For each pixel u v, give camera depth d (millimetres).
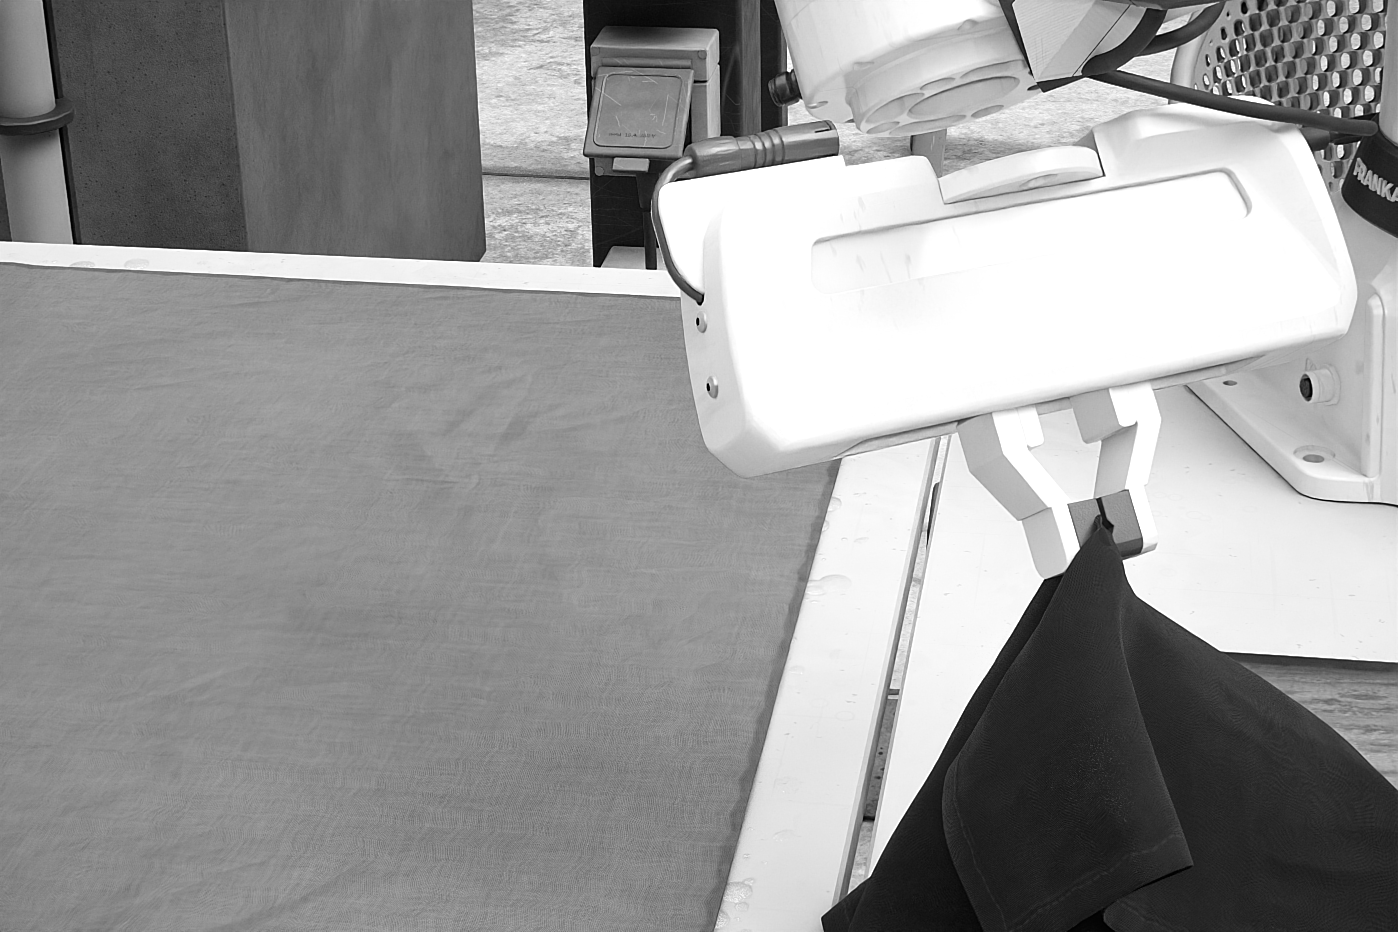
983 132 3822
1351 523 1090
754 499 1117
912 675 988
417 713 968
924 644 1008
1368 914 792
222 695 982
